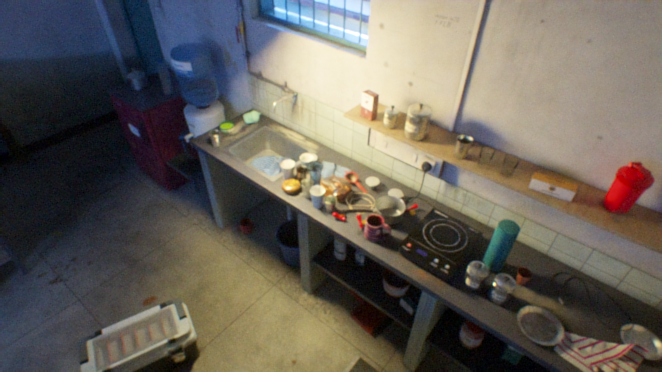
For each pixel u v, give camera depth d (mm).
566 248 1869
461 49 1720
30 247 3013
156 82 3250
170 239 3091
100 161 3814
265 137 2785
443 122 1963
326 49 2211
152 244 3051
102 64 4037
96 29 3862
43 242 3051
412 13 1781
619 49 1371
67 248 3010
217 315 2607
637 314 1718
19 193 3458
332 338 2499
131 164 3788
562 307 1736
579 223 1778
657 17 1270
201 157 2741
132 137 3336
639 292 1753
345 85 2255
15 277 2810
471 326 1998
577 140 1606
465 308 1722
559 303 1750
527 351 1591
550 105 1603
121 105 3120
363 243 1989
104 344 2189
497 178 1685
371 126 1983
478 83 1748
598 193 1623
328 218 2116
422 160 2077
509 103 1705
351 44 2184
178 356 2234
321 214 2138
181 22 2999
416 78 1935
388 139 2188
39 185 3540
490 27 1600
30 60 3565
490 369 2009
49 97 3801
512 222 1740
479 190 2030
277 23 2447
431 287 1799
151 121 3024
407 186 2324
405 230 2060
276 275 2851
